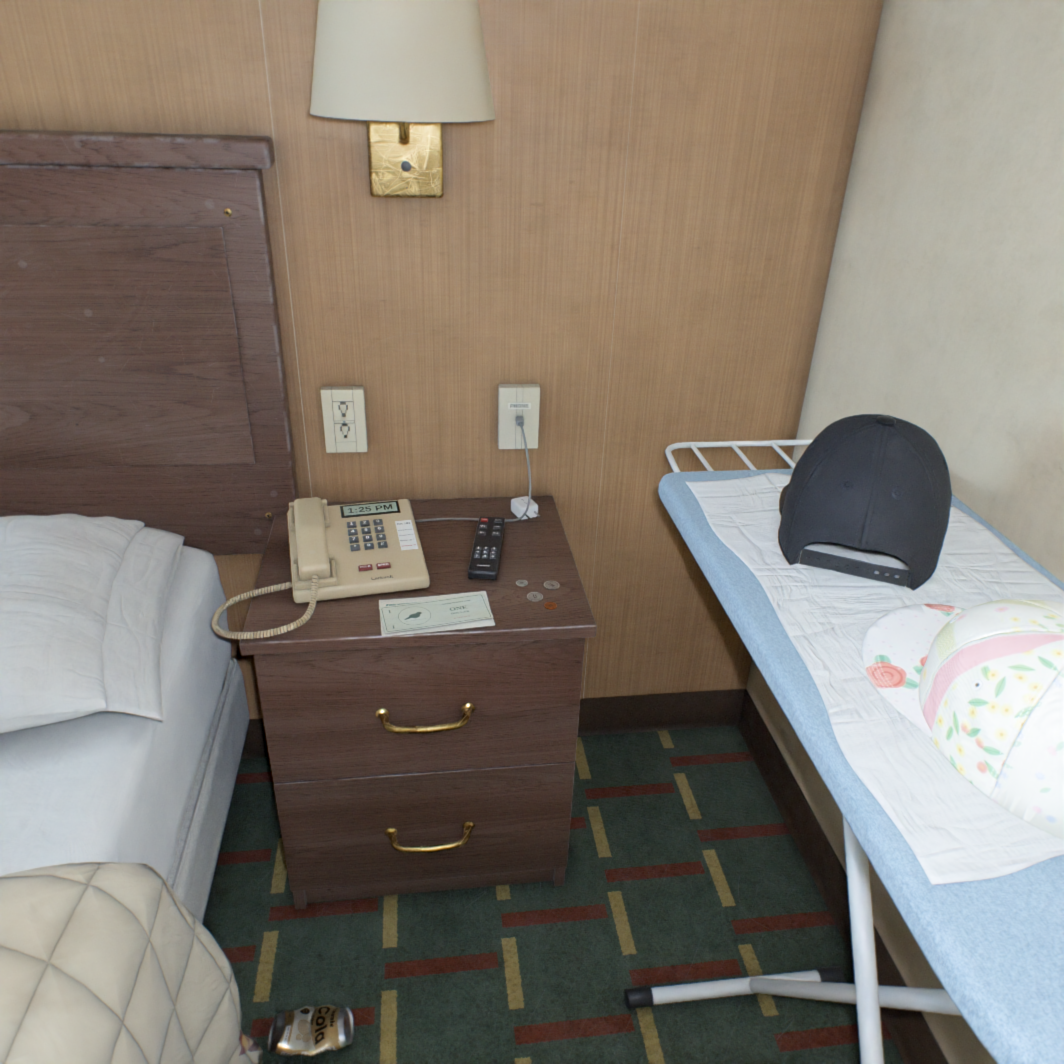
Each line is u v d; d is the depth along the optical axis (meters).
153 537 1.338
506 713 1.295
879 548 0.795
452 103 1.019
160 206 1.218
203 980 0.949
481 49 1.048
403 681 1.239
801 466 0.861
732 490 1.028
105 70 1.168
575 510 1.608
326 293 1.353
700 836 1.647
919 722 0.662
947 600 0.829
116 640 1.088
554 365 1.461
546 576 1.332
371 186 1.263
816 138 1.335
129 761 1.007
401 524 1.368
